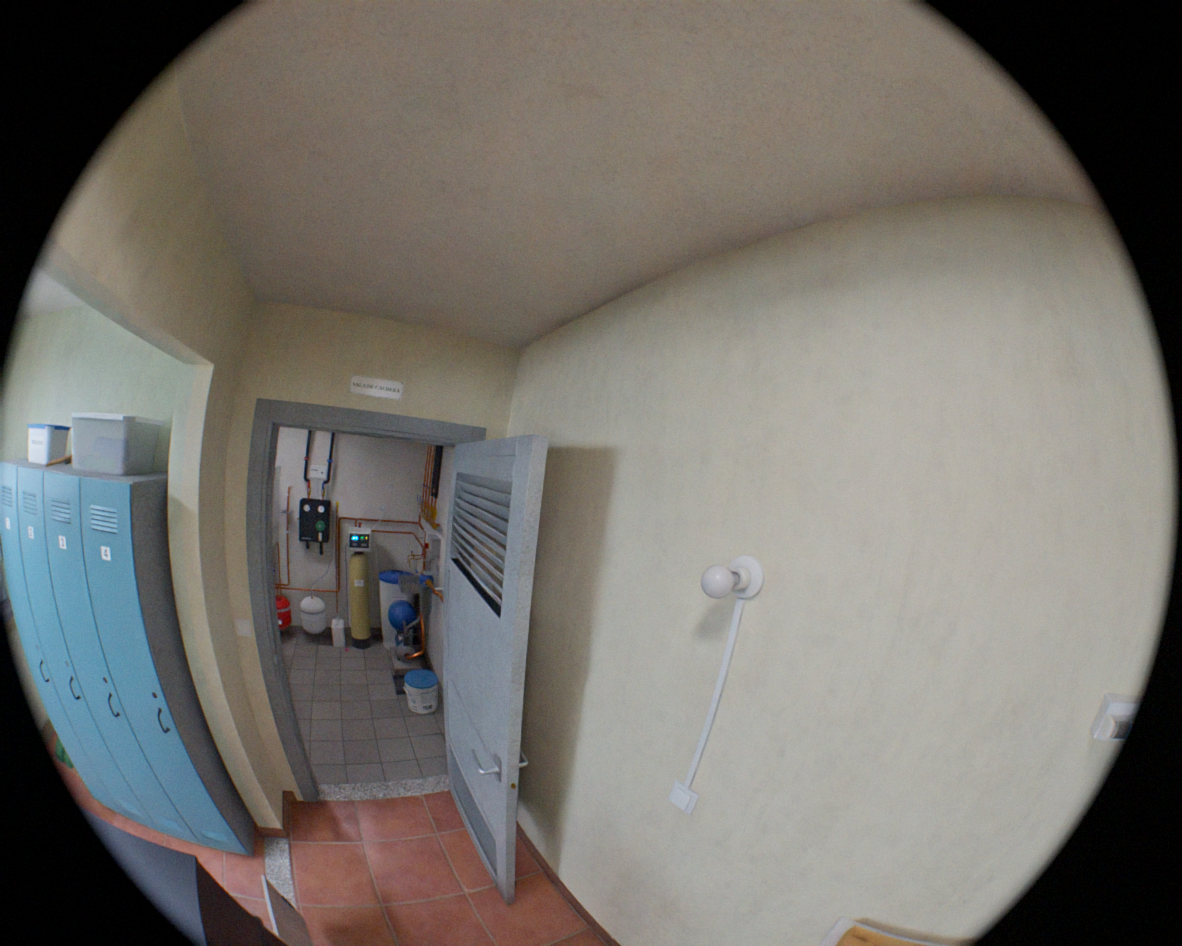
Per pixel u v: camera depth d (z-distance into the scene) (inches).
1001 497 11.20
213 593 34.08
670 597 32.76
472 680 46.23
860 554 19.14
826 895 11.90
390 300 45.75
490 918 31.90
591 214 26.82
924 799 10.30
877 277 17.41
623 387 40.93
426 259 35.06
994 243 8.63
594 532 43.38
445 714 62.77
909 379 16.47
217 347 29.27
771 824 19.21
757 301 26.45
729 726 25.24
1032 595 8.54
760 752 22.29
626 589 37.87
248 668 41.81
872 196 15.10
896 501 17.35
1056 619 6.56
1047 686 5.75
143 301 10.85
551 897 39.29
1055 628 6.47
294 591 115.73
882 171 12.28
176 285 15.19
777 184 18.25
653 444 36.35
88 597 12.53
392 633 126.26
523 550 33.64
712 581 23.18
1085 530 5.46
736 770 23.57
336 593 123.11
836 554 20.59
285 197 18.75
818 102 9.44
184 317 18.87
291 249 27.77
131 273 7.69
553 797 46.17
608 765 36.82
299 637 113.43
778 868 16.76
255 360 40.74
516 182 22.79
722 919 17.95
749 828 20.64
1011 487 10.61
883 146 10.13
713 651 28.01
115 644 15.22
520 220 28.27
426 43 7.85
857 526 19.52
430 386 59.00
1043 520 8.47
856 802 14.46
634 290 40.24
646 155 18.67
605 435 43.08
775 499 24.99
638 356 39.08
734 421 28.49
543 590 52.49
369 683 100.92
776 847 17.90
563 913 35.49
